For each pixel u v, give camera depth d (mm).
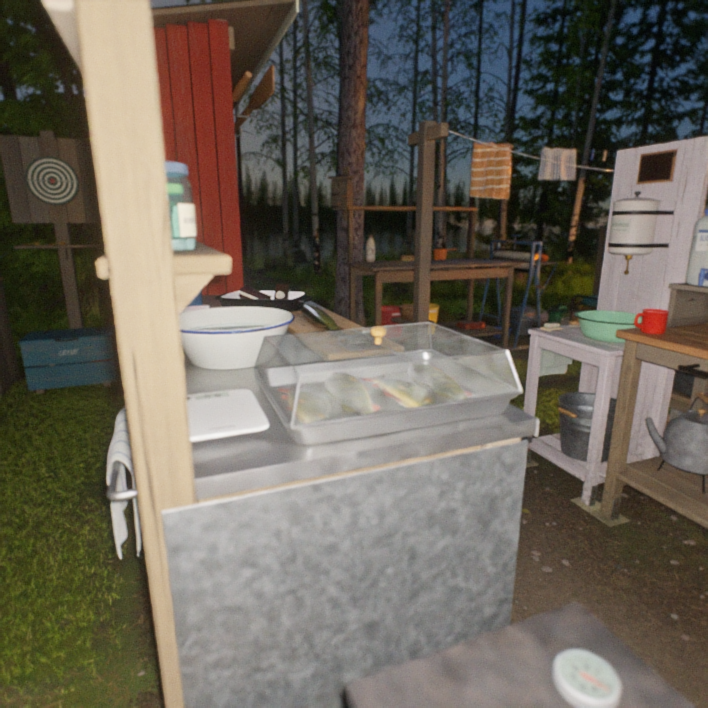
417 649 865
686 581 1659
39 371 3465
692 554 1793
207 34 2141
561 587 1632
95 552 1807
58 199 3570
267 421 791
